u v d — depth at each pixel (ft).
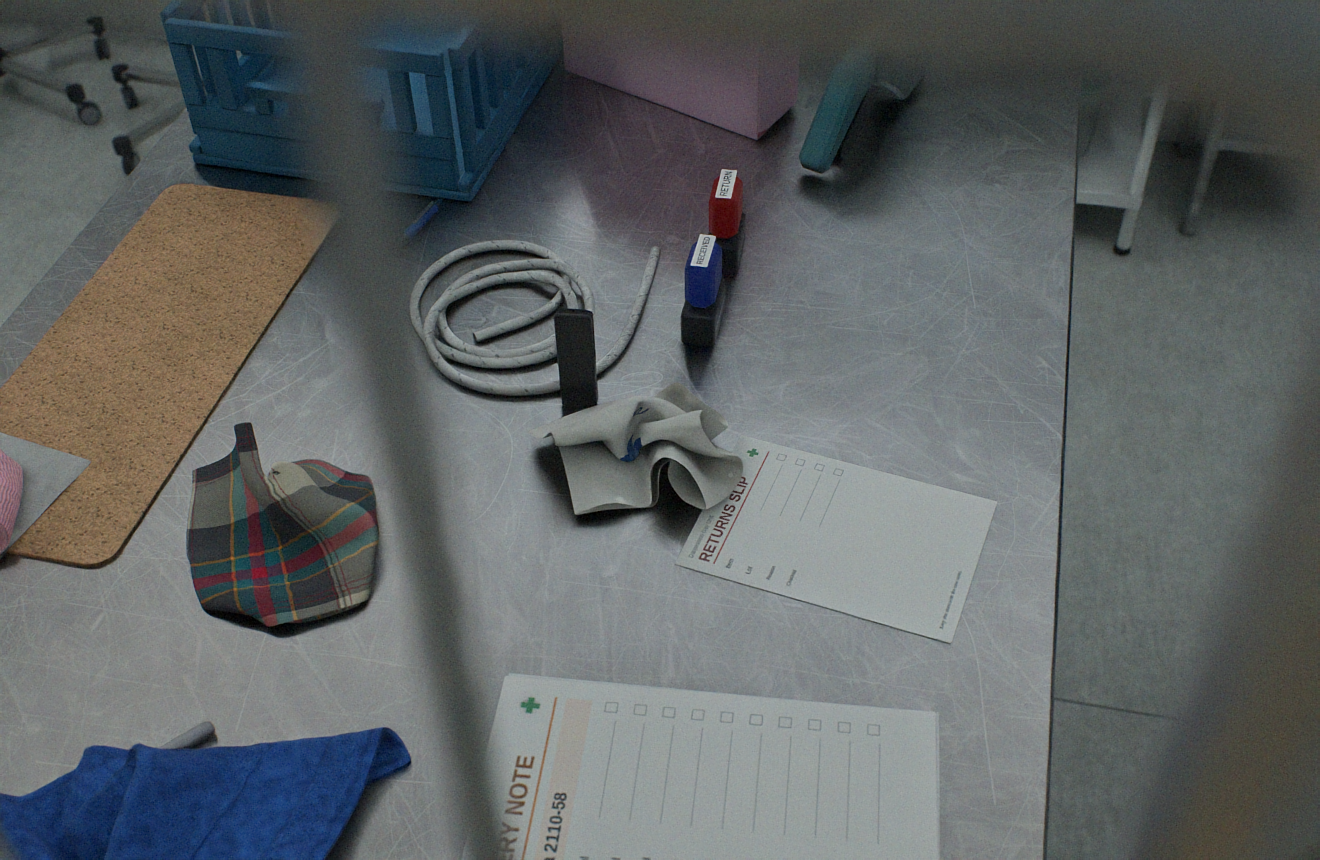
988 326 4.217
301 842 2.980
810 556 3.599
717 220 4.272
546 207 4.666
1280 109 0.290
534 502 3.747
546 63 5.175
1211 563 7.643
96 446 3.900
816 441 3.891
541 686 3.332
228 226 4.598
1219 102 0.294
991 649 3.393
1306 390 0.368
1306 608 0.389
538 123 5.017
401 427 0.444
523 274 4.369
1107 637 7.309
